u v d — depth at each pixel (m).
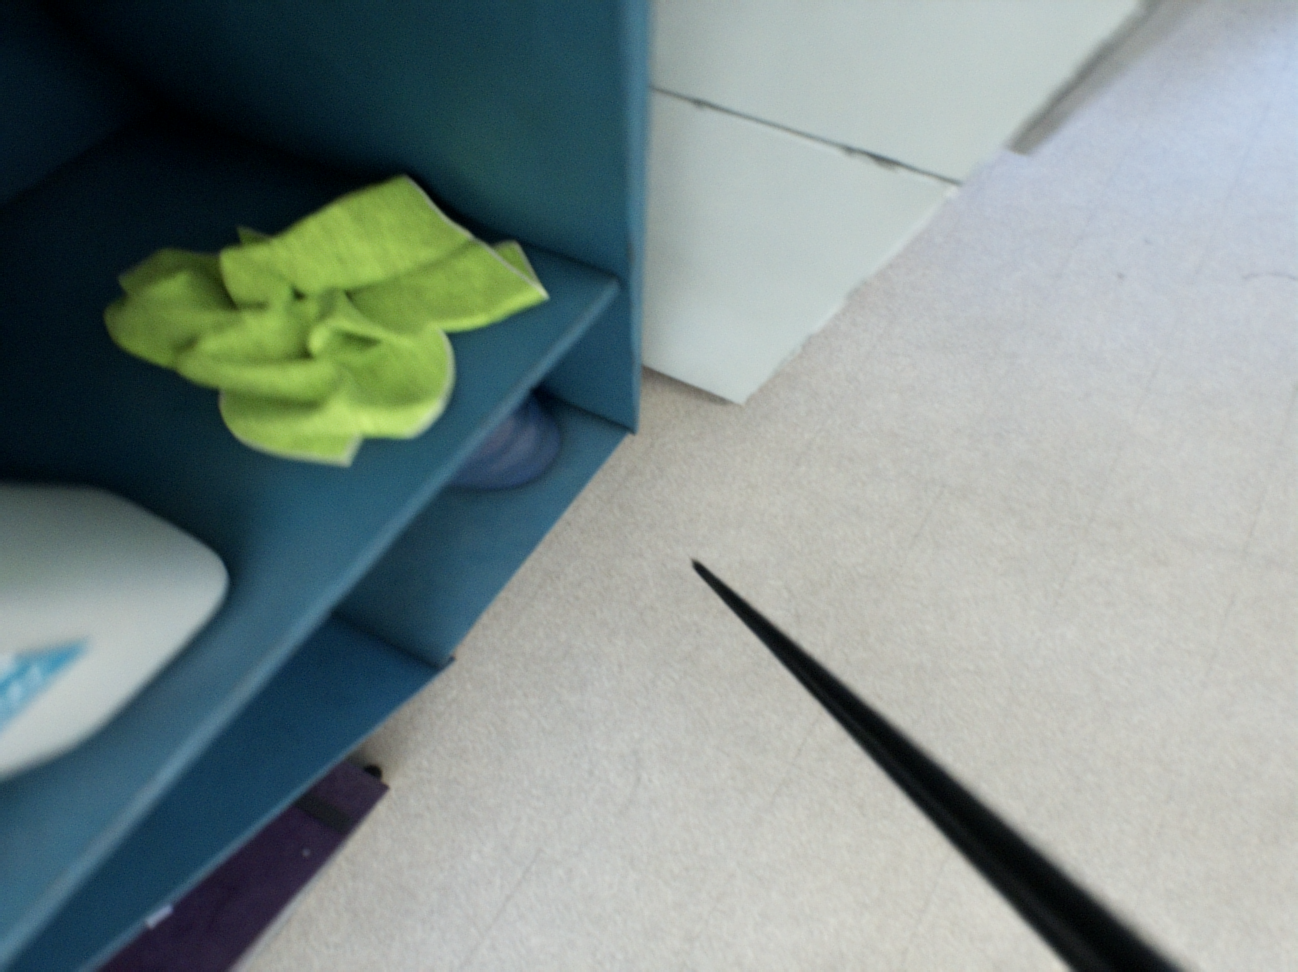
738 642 0.732
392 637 0.678
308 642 0.592
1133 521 0.796
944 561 0.773
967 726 0.695
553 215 0.236
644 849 0.644
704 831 0.651
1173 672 0.720
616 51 0.135
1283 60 1.184
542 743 0.686
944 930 0.617
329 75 0.204
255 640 0.205
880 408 0.864
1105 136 1.094
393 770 0.674
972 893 0.630
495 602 0.750
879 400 0.869
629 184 0.190
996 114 0.223
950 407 0.865
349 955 0.606
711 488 0.813
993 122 0.227
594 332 0.384
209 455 0.233
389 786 0.625
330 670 0.556
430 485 0.231
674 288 0.521
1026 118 0.220
